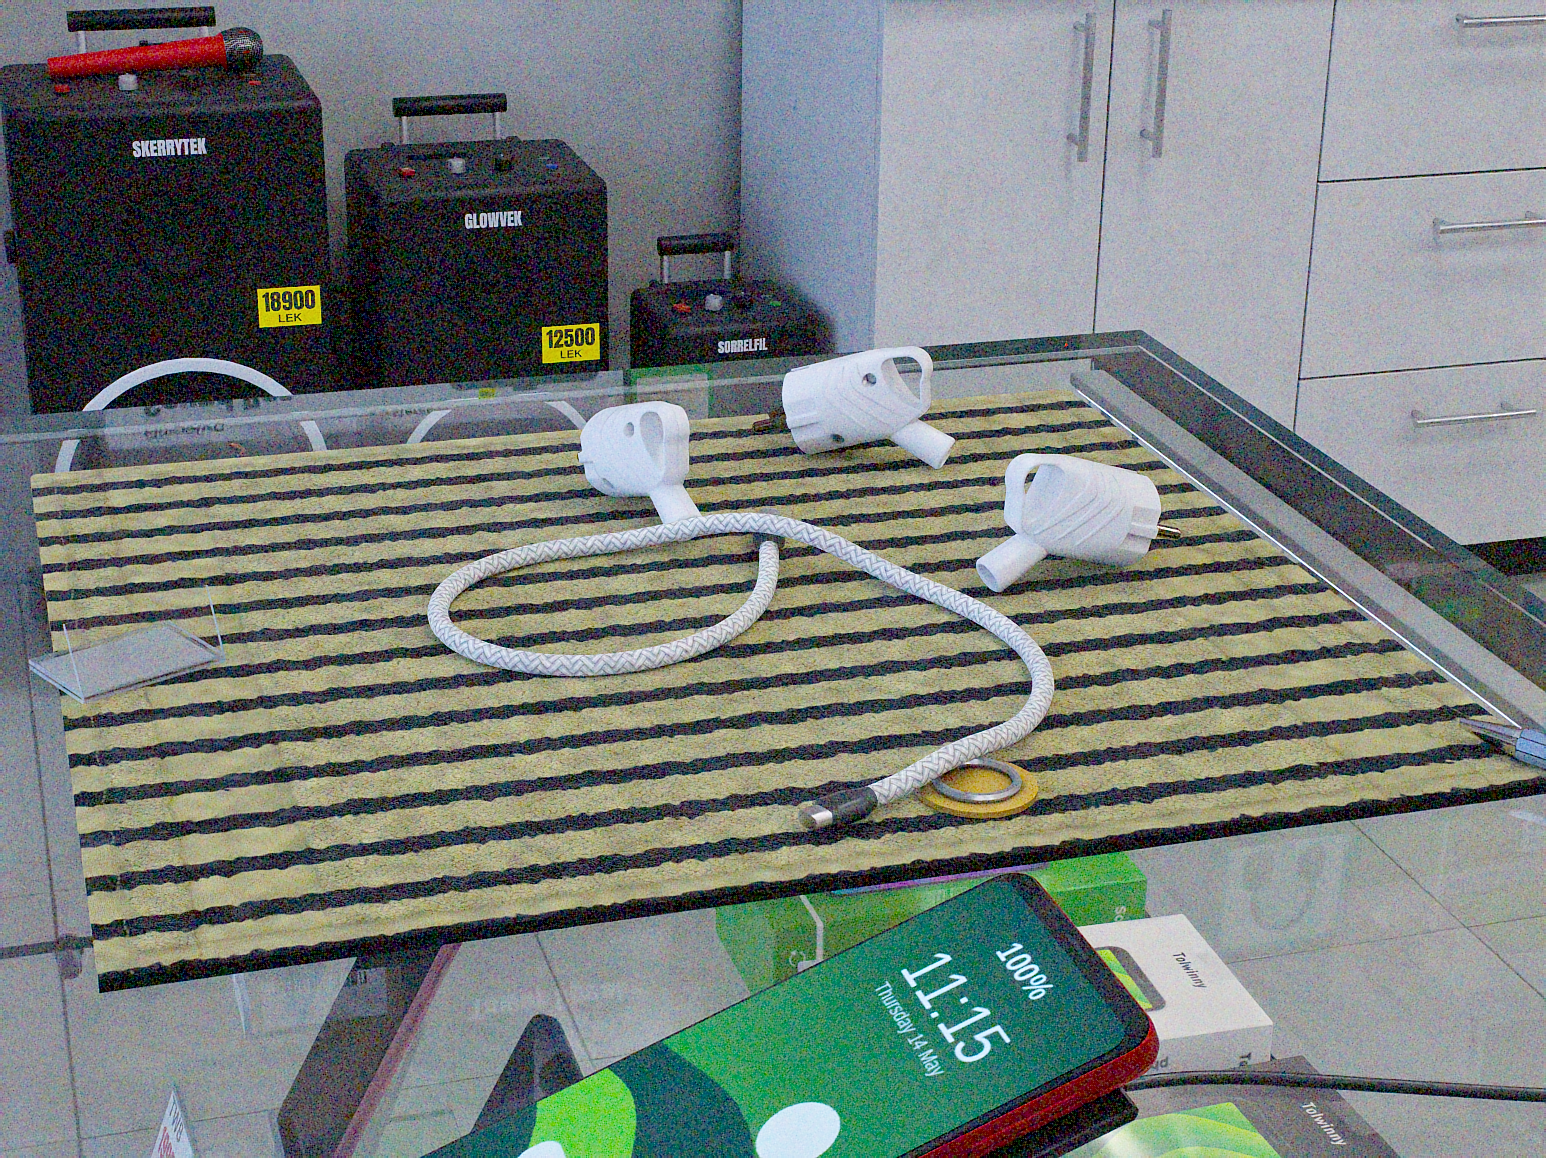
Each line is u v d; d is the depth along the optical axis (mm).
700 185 3506
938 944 578
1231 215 3138
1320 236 3184
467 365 3127
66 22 3190
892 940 585
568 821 781
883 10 2917
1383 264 3225
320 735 833
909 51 2941
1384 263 3225
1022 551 946
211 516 1010
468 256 3078
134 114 2872
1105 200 3081
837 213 3139
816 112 3178
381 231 3038
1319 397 3268
